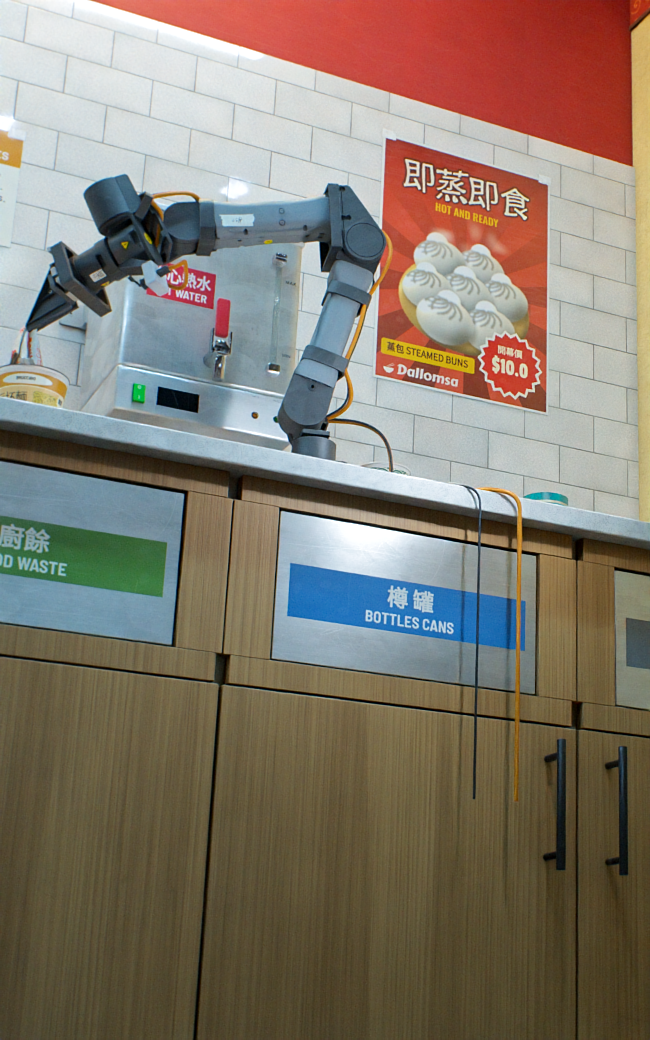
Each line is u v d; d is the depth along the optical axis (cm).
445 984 201.8
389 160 307.9
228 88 295.8
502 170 320.0
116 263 227.5
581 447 310.6
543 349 312.6
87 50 284.4
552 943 210.3
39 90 277.9
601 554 230.8
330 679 205.9
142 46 289.8
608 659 226.4
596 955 212.8
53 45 281.5
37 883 182.4
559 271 319.9
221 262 254.2
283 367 254.2
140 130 284.9
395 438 291.8
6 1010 177.2
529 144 325.2
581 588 227.6
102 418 198.1
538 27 336.5
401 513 217.4
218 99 294.1
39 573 192.6
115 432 198.4
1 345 262.2
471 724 213.6
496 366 306.3
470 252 310.8
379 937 199.5
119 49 287.4
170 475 203.4
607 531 228.7
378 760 206.0
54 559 193.9
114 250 226.4
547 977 208.6
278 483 210.1
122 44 288.0
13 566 191.4
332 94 306.2
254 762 198.2
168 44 292.4
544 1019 206.8
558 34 338.5
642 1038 212.6
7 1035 176.5
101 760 189.6
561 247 321.8
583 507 306.9
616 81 342.5
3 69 275.8
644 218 329.8
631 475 314.3
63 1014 179.8
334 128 304.2
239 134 294.2
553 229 322.1
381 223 303.1
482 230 313.6
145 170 283.2
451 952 203.4
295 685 203.5
